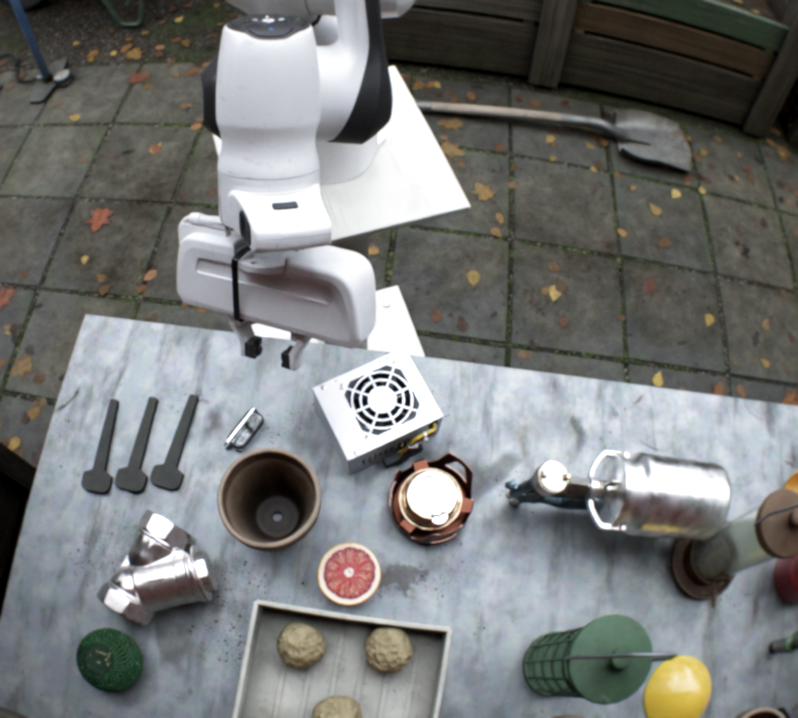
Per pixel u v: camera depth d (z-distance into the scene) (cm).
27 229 211.6
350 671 72.4
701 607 71.8
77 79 245.4
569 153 212.7
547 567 76.5
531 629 73.3
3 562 118.1
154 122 229.0
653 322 182.8
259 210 52.6
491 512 80.1
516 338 183.3
